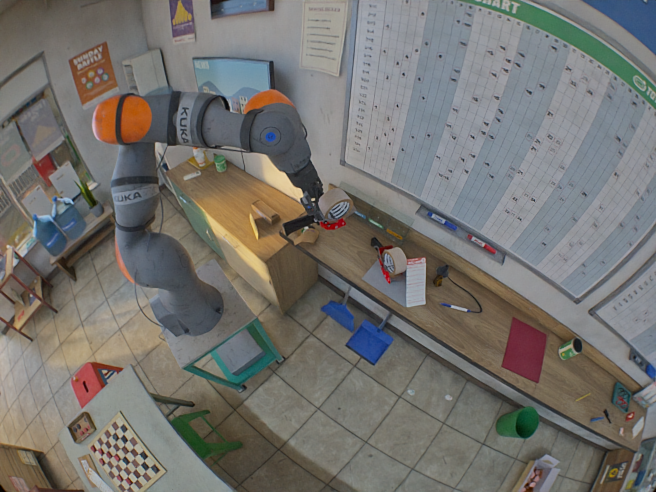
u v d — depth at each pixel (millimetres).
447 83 606
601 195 443
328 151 1130
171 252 614
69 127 1403
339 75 833
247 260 1527
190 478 577
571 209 543
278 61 951
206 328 852
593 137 388
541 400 615
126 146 498
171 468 586
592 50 252
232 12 838
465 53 511
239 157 1709
